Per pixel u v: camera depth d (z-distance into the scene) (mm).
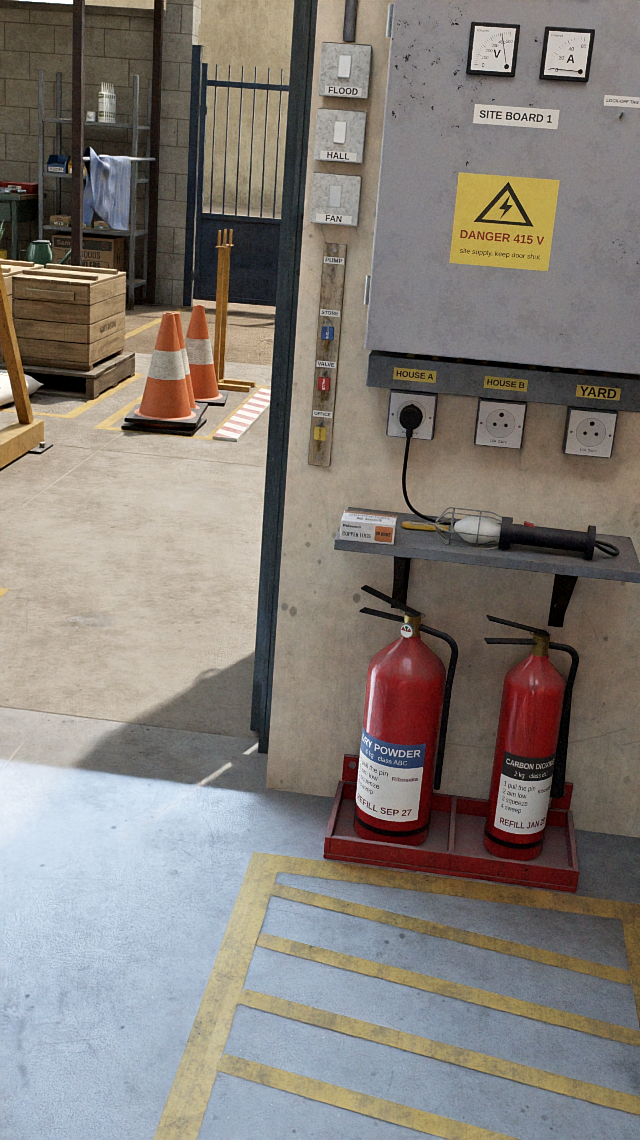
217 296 6860
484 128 2074
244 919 2253
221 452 5611
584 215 2096
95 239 9837
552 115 2053
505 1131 1809
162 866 2399
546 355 2177
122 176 9026
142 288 10370
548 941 2259
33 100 10007
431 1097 1863
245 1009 2022
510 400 2347
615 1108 1868
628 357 2160
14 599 3690
